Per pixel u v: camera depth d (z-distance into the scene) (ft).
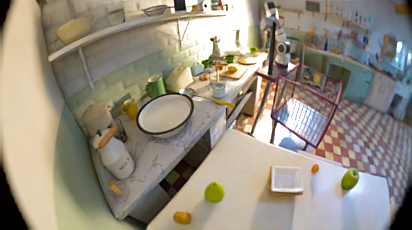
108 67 2.040
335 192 0.792
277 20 2.780
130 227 0.978
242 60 4.360
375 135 2.951
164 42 3.073
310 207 0.808
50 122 0.606
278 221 0.819
